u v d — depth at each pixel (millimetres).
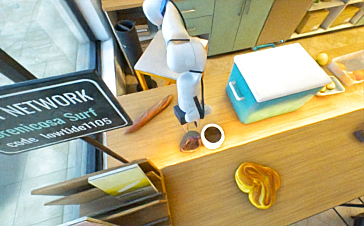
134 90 2060
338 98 946
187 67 403
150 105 910
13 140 287
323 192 569
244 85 726
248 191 551
